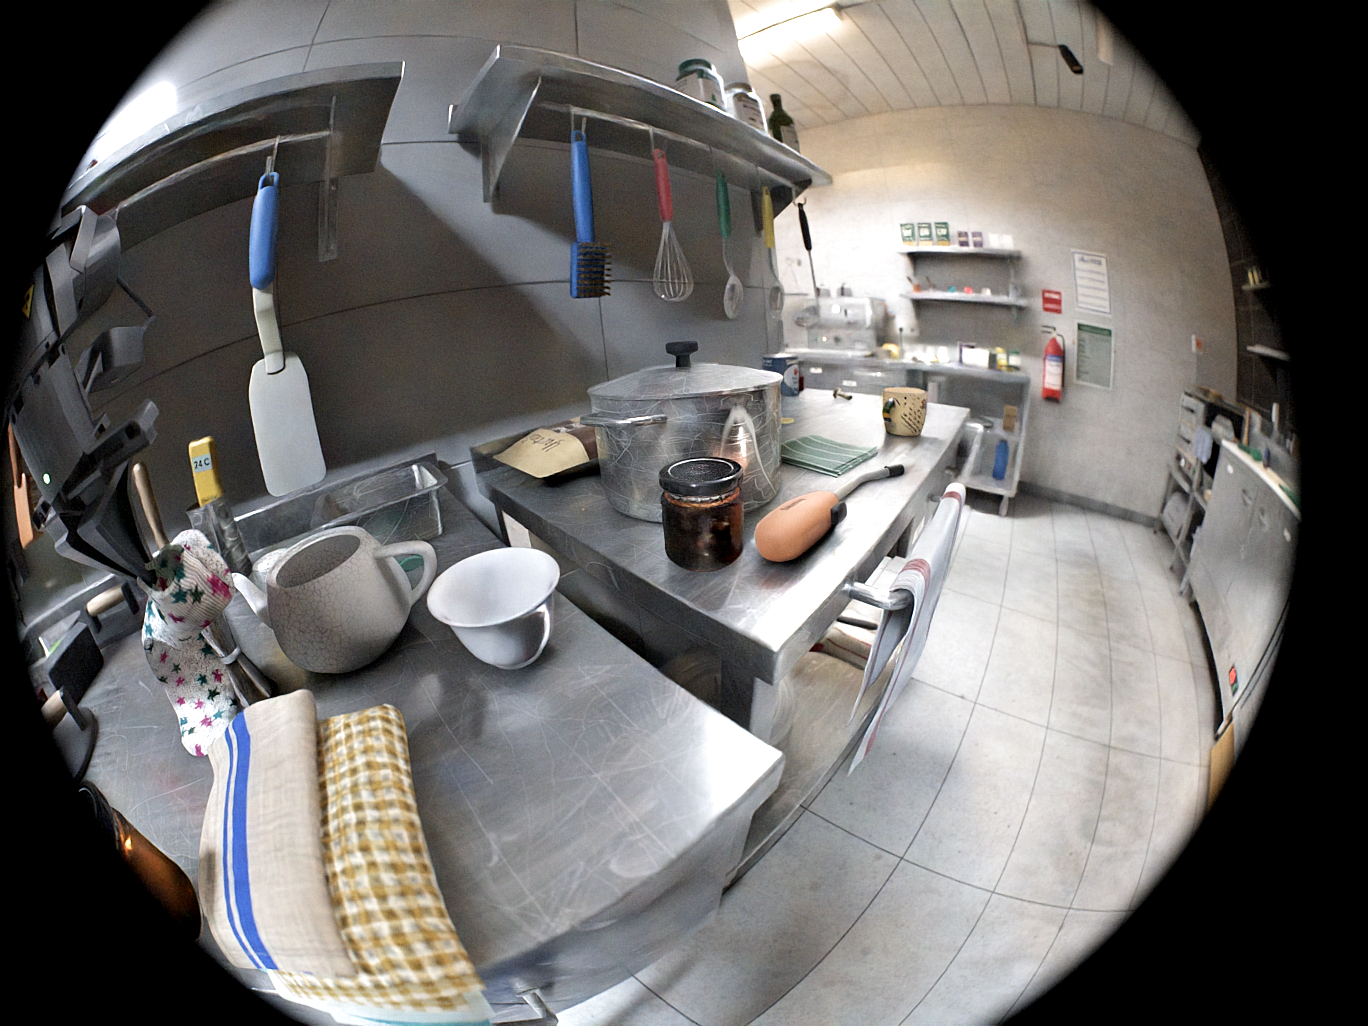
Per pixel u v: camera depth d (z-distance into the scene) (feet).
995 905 0.837
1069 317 4.878
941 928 0.922
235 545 1.087
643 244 2.662
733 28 2.598
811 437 2.101
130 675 0.384
